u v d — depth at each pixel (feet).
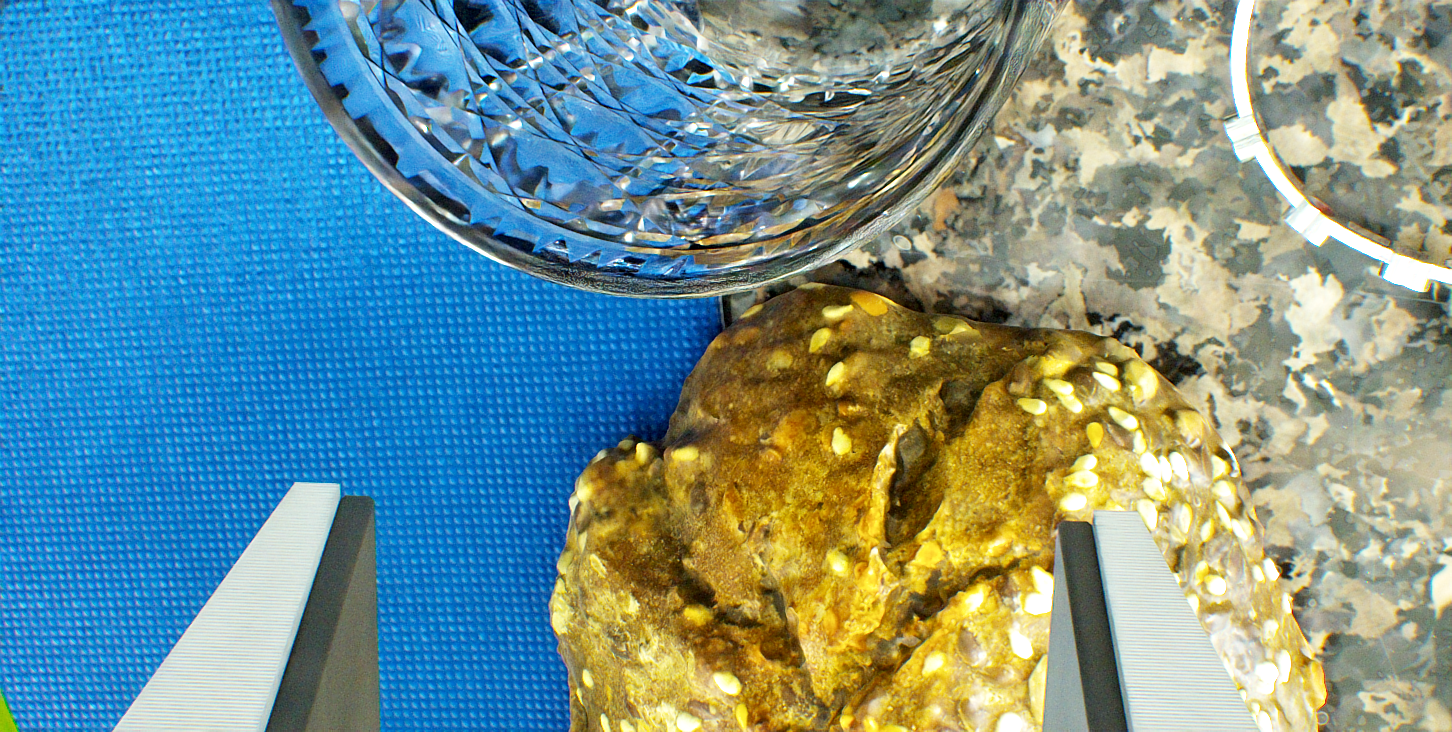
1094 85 1.345
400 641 1.497
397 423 1.467
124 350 1.495
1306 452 1.363
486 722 1.496
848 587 1.296
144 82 1.455
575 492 1.410
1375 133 1.319
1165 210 1.352
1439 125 1.312
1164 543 1.294
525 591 1.470
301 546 0.565
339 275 1.455
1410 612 1.370
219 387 1.487
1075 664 0.545
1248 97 1.307
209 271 1.472
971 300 1.385
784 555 1.325
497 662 1.485
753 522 1.333
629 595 1.369
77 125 1.470
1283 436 1.364
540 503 1.456
